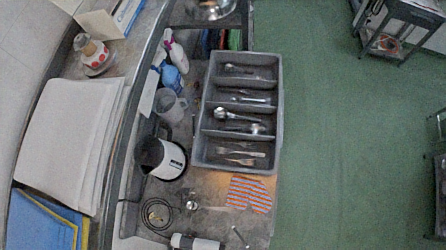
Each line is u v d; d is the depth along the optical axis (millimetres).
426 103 1630
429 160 1433
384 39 1765
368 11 1593
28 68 303
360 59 1899
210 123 889
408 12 1128
